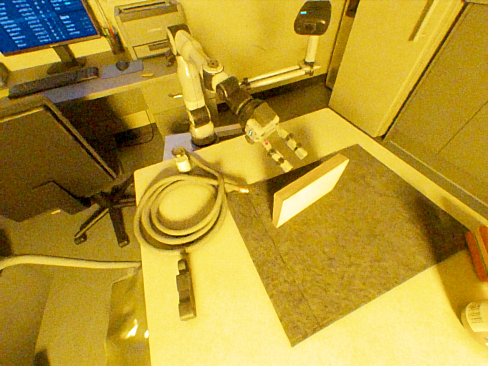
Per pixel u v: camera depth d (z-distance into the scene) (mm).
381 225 411
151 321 341
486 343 273
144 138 1935
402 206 435
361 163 522
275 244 404
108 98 1469
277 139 619
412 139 1465
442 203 436
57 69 1196
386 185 473
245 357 302
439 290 335
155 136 1941
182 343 319
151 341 323
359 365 286
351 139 591
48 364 898
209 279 376
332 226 419
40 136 643
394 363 284
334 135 609
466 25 993
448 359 282
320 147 580
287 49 1917
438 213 418
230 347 310
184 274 355
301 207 427
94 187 883
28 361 406
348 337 306
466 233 379
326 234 409
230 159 579
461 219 410
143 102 1582
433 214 417
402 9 1153
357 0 1725
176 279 351
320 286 350
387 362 286
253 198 481
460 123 1140
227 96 414
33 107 602
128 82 1016
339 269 365
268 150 401
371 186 475
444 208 428
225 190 508
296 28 525
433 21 1049
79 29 1157
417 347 293
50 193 781
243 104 401
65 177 782
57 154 707
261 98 2189
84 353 913
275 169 540
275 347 306
